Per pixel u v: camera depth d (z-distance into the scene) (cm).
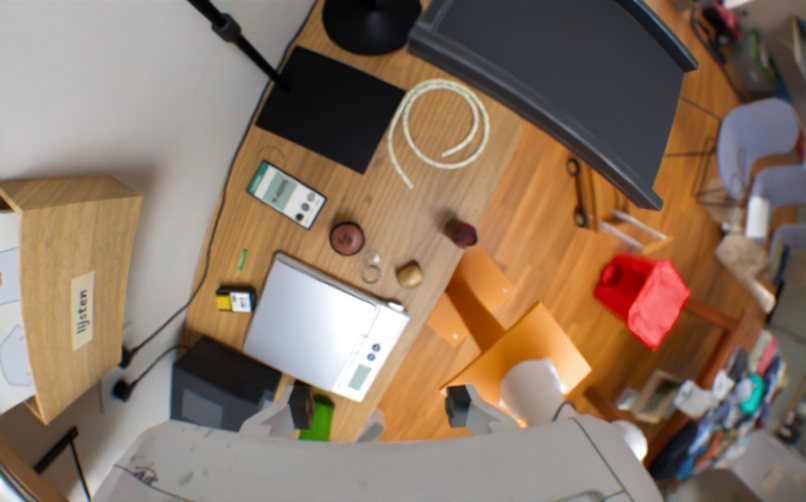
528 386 64.7
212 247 55.8
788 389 128.7
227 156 50.8
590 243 148.5
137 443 7.1
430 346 152.4
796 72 85.6
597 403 154.4
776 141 77.5
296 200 54.6
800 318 142.1
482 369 71.2
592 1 9.0
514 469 8.3
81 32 11.8
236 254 56.5
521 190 139.7
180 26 22.8
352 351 58.5
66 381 17.4
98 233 19.5
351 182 55.6
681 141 141.0
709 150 143.4
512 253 145.7
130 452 6.6
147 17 17.7
